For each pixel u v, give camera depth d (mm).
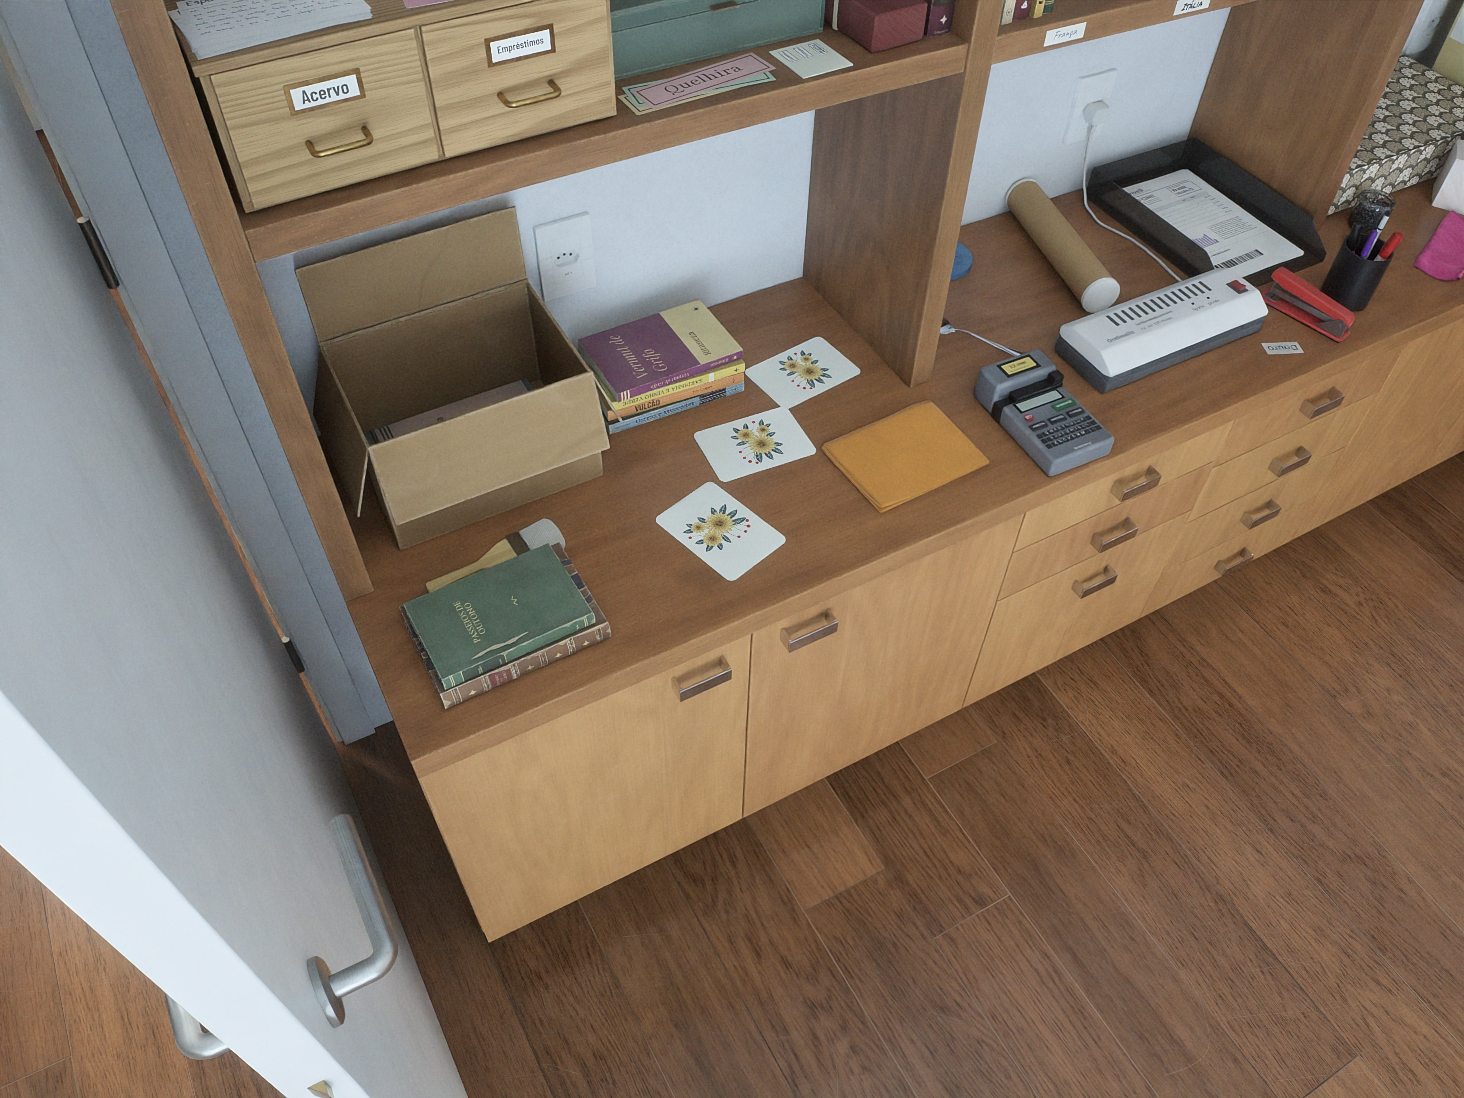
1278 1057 1744
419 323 1470
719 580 1418
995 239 1912
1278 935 1875
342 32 930
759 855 1957
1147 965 1840
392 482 1328
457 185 1069
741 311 1768
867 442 1566
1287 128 1875
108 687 531
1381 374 1913
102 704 506
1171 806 2031
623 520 1480
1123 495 1665
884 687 1777
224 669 976
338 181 1023
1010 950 1854
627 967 1825
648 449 1566
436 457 1341
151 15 830
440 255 1423
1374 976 1829
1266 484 2001
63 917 1849
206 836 616
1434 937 1873
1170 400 1656
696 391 1604
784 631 1481
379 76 973
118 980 1784
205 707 792
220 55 901
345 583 1361
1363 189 1985
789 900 1905
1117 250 1901
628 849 1726
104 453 792
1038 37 1302
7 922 1839
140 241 1245
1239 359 1722
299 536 1686
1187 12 1395
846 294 1723
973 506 1509
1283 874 1947
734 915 1886
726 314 1763
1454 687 2210
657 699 1453
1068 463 1536
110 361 1028
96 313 1060
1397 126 2029
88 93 1111
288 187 1002
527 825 1515
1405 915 1899
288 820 989
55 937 1826
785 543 1460
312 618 1804
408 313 1456
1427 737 2133
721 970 1825
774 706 1632
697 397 1612
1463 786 2064
